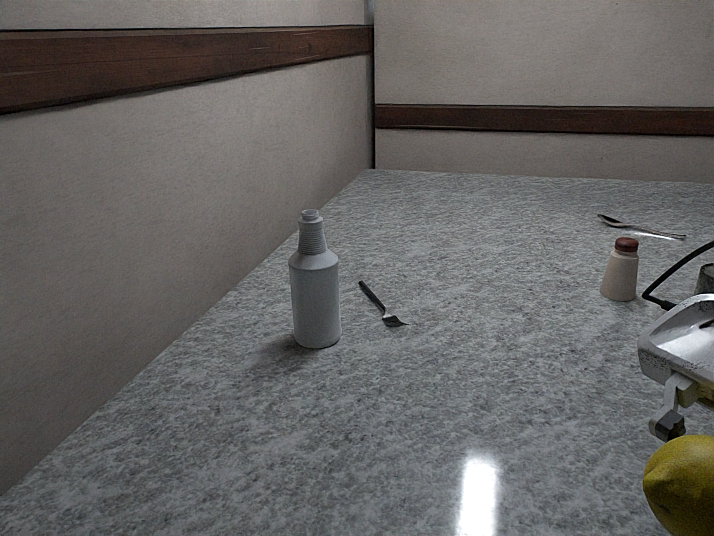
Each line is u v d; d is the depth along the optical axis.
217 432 0.698
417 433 0.687
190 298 1.103
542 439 0.673
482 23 1.904
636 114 1.862
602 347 0.858
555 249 1.231
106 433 0.702
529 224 1.388
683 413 0.712
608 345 0.863
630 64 1.822
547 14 1.836
